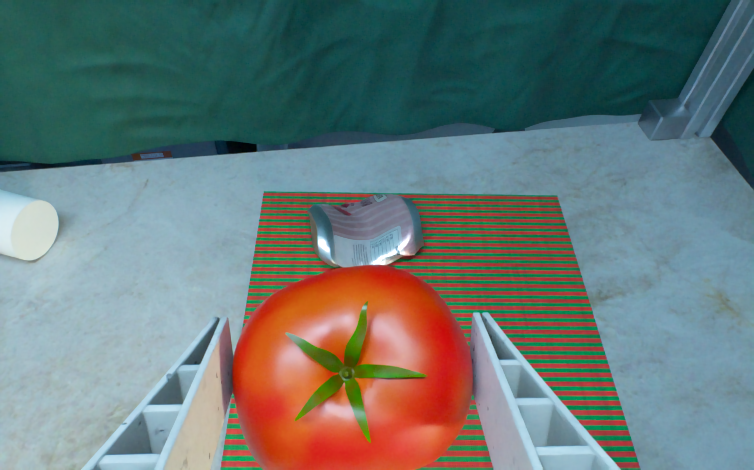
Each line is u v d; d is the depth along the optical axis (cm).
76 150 63.3
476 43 61.8
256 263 55.6
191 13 54.6
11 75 55.1
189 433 11.2
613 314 53.1
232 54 57.9
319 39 58.6
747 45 59.8
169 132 65.1
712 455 44.9
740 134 68.6
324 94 64.1
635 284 55.4
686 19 62.6
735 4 59.1
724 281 55.9
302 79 61.4
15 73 55.0
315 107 65.0
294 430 12.8
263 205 60.6
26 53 53.8
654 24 62.7
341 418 12.7
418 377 12.8
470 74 65.0
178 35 56.2
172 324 51.2
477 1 58.0
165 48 57.1
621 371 49.4
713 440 45.7
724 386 48.7
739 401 47.9
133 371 48.2
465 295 53.9
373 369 12.8
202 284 54.0
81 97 58.4
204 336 13.7
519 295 54.0
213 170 64.0
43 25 52.1
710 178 65.4
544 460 10.1
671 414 47.0
